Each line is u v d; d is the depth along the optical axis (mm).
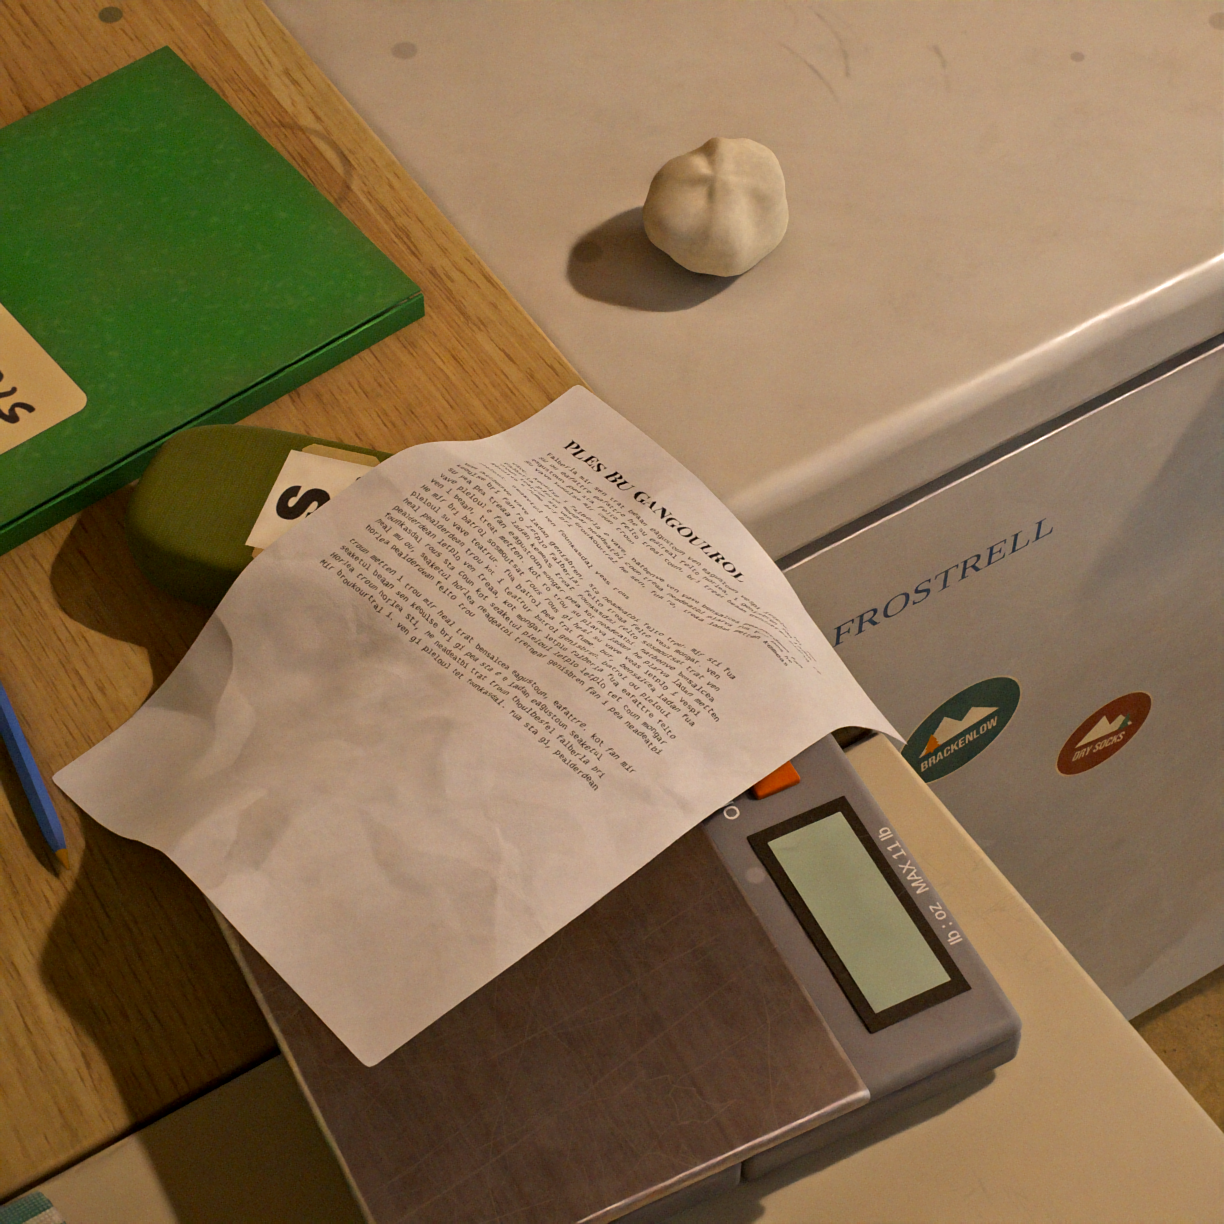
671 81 1442
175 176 1311
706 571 1193
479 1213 986
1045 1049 1074
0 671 1171
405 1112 1008
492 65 1448
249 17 1394
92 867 1118
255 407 1249
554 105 1432
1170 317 1371
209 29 1389
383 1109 1009
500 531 1163
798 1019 1030
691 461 1301
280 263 1280
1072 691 1612
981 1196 1040
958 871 1118
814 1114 1008
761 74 1445
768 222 1334
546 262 1371
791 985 1038
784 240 1379
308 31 1461
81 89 1343
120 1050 1072
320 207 1300
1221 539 1580
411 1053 1021
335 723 1119
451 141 1417
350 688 1130
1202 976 2064
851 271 1368
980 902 1110
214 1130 1054
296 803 1080
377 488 1176
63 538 1211
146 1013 1081
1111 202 1394
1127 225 1385
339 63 1448
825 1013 1044
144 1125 1061
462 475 1179
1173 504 1519
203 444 1196
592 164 1408
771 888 1074
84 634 1182
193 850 1068
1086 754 1681
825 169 1407
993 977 1054
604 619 1148
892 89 1439
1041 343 1343
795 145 1416
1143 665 1640
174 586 1178
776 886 1074
